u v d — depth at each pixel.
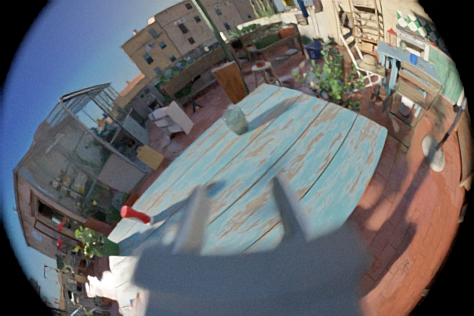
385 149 0.742
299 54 2.408
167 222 0.480
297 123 0.473
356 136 0.330
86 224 1.575
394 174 0.601
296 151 0.415
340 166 0.317
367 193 0.701
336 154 0.342
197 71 2.590
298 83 1.793
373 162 0.262
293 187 0.358
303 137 0.430
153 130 3.401
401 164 0.579
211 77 3.097
